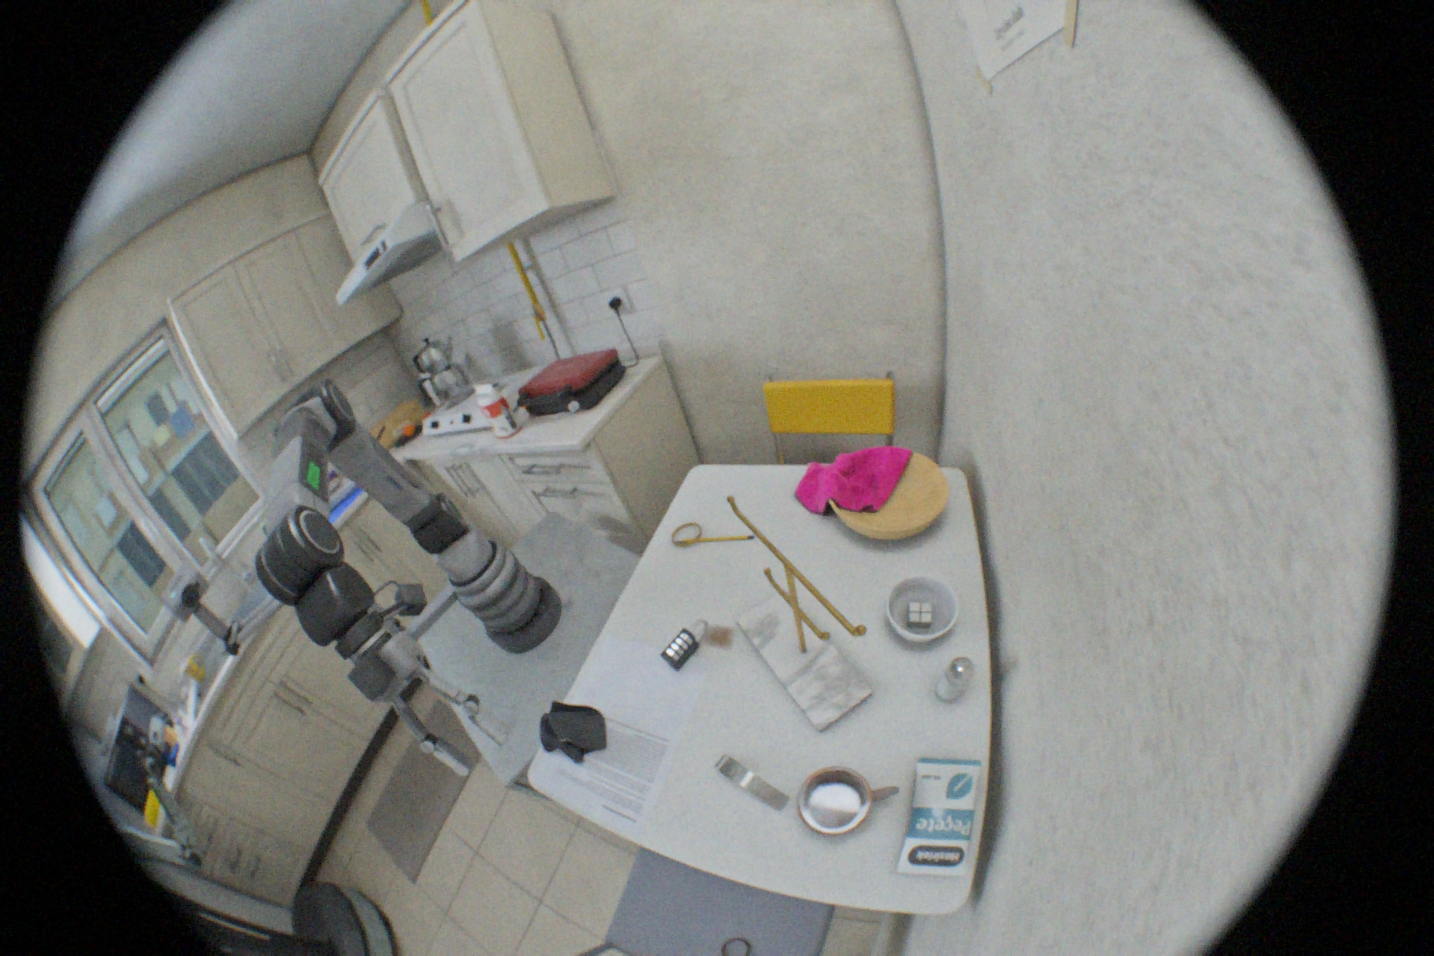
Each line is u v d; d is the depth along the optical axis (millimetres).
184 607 226
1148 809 80
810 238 913
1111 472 218
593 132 835
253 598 981
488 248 964
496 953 542
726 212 930
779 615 602
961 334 763
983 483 644
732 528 800
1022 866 182
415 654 223
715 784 432
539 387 1097
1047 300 308
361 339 1399
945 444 1071
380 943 403
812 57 561
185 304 511
